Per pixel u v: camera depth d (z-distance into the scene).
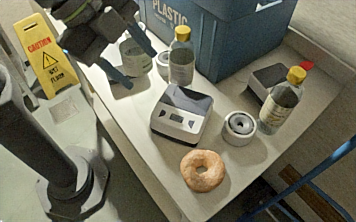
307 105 0.534
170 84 0.495
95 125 1.536
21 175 1.297
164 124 0.446
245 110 0.524
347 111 0.624
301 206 1.054
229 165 0.442
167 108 0.459
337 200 0.818
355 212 0.754
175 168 0.438
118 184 1.289
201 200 0.400
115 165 1.361
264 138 0.478
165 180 0.424
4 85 0.609
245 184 0.417
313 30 0.599
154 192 1.050
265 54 0.650
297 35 0.631
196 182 0.398
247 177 0.426
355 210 0.750
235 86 0.570
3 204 1.176
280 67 0.534
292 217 0.831
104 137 1.480
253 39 0.530
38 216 1.152
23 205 1.183
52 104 1.647
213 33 0.467
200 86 0.569
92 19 0.256
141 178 1.092
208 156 0.426
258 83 0.506
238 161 0.447
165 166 0.441
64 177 1.056
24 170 1.319
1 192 1.220
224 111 0.522
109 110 0.524
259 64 0.622
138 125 0.498
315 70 0.614
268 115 0.434
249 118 0.462
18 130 0.703
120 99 0.543
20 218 1.136
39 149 0.830
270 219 1.159
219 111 0.522
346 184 0.745
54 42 1.502
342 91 0.611
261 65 0.620
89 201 1.177
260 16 0.477
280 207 0.860
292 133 0.485
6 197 1.204
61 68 1.623
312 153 0.837
